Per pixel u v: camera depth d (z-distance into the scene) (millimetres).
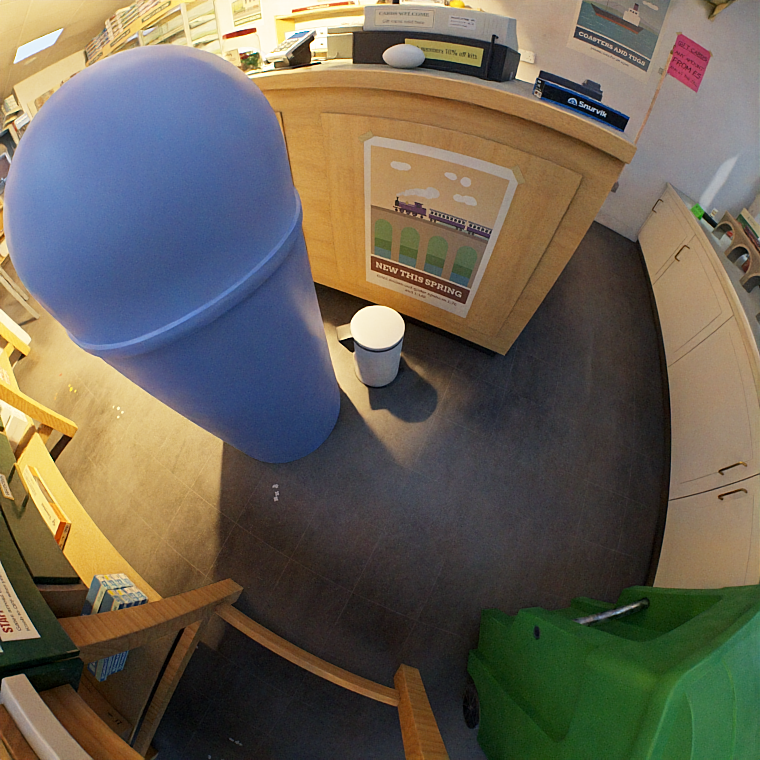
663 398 1100
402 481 936
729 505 485
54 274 171
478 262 778
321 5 1010
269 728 498
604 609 565
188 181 203
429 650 677
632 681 155
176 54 139
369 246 912
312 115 582
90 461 885
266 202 302
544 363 1168
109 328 256
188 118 172
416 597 762
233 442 701
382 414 1045
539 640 418
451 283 893
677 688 88
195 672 572
